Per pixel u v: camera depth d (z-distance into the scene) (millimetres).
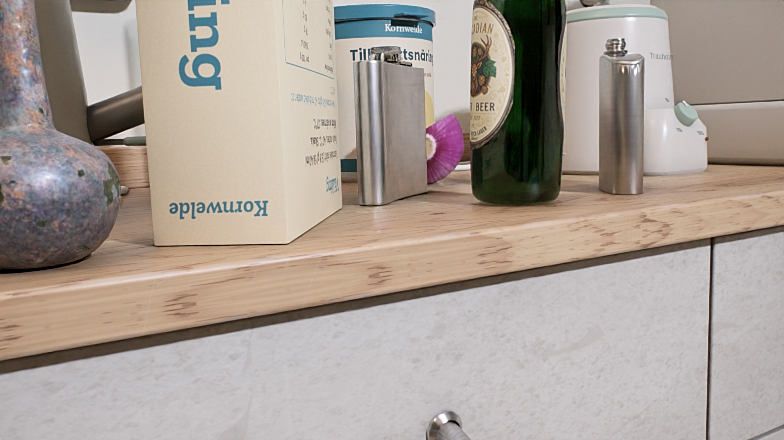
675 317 437
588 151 637
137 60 682
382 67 443
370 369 326
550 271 379
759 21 667
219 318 272
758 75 673
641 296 419
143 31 303
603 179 492
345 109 647
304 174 340
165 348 276
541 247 355
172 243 315
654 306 426
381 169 448
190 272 265
